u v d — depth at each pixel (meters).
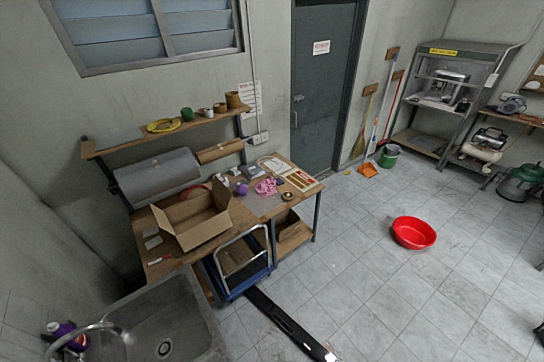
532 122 2.523
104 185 1.491
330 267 2.108
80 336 0.928
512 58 2.561
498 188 2.789
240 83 1.684
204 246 1.420
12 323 0.755
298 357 1.588
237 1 1.427
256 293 1.881
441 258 2.138
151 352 1.112
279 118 2.089
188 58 1.439
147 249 1.416
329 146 2.985
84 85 1.181
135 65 1.299
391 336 1.665
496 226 2.404
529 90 2.583
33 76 1.060
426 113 3.577
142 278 2.090
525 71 2.561
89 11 1.121
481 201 2.696
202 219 1.592
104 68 1.226
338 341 1.653
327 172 3.247
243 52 1.587
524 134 2.774
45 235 1.187
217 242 1.440
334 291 1.934
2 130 1.090
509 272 2.009
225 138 1.856
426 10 2.555
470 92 3.011
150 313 1.225
